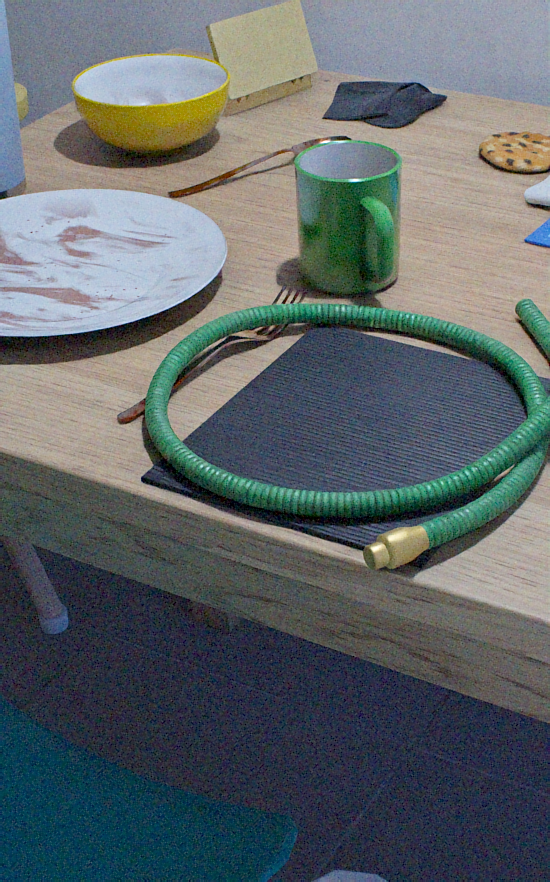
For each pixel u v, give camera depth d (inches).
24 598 83.16
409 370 42.49
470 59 62.66
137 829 44.10
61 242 50.32
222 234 48.67
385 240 44.13
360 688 76.04
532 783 70.06
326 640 39.47
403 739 72.86
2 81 51.06
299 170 45.38
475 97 61.14
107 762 47.83
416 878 65.57
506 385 41.62
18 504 43.32
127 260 48.96
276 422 40.43
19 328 44.68
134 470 38.99
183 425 40.74
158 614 81.59
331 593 38.56
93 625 81.00
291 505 36.47
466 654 37.17
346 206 44.96
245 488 36.89
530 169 54.06
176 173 55.47
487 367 42.48
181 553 40.75
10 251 49.89
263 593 39.85
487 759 71.50
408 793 69.85
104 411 41.50
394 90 60.39
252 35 60.00
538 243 49.25
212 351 43.19
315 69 61.98
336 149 47.22
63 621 80.37
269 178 54.75
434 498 36.52
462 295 46.50
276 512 36.95
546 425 38.07
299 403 41.21
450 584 34.55
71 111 61.44
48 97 75.32
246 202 53.02
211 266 46.97
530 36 60.80
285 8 60.91
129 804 45.15
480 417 40.27
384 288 47.08
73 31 72.56
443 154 56.12
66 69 73.89
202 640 79.63
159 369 41.65
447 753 71.95
